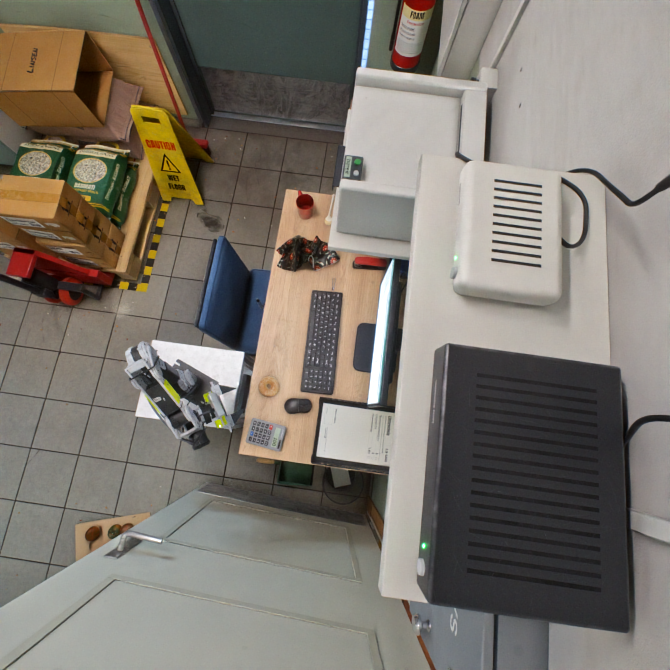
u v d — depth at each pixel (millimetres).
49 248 1962
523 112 761
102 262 2084
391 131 902
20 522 2010
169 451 2100
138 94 2187
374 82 918
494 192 432
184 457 2094
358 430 1404
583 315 442
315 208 1609
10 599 1929
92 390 2168
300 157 2523
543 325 439
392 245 1045
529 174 438
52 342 2227
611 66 504
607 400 371
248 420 1413
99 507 2031
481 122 880
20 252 1891
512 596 332
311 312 1494
